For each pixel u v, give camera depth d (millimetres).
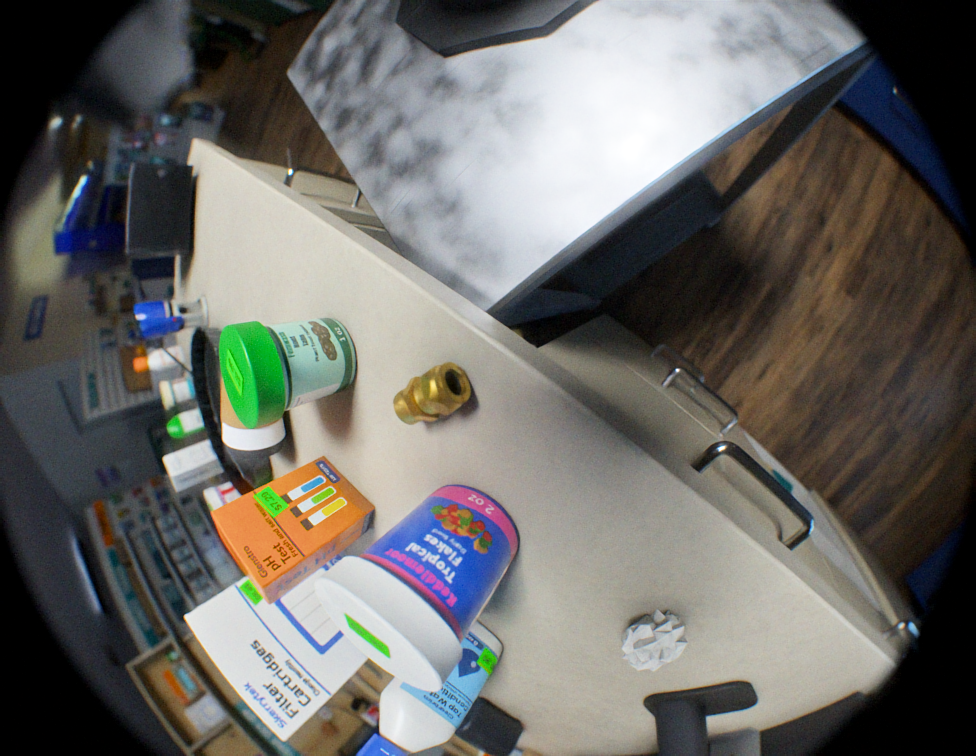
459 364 157
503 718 238
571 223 163
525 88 149
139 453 2709
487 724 225
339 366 180
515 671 211
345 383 193
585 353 320
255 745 527
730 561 110
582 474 139
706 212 559
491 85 158
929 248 308
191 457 397
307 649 184
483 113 166
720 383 805
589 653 165
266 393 134
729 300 742
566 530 150
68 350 1494
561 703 198
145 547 1660
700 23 86
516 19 127
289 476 211
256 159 1723
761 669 102
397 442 194
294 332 158
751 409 767
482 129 170
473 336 149
